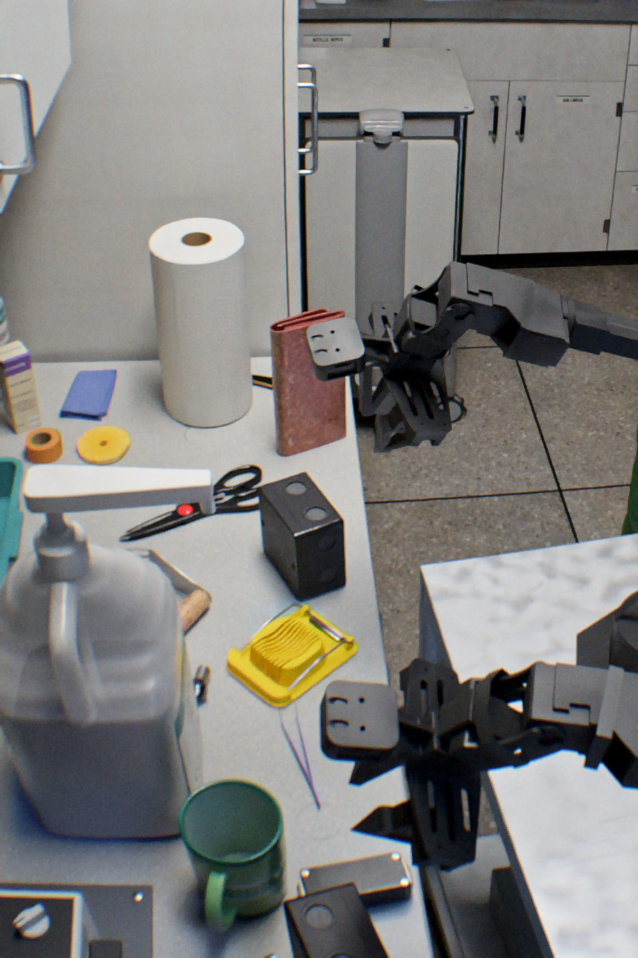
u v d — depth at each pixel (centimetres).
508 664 132.4
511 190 363.7
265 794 89.9
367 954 77.9
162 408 154.5
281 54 149.8
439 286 105.4
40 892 78.8
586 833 111.4
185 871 92.2
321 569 124.8
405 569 256.6
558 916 101.9
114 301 160.8
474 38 338.4
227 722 108.8
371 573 130.7
